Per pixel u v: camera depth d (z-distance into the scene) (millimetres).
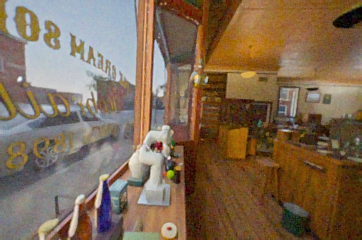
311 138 1924
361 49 3780
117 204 648
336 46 3685
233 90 5814
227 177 2766
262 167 3380
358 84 6987
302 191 1655
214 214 1757
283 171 1973
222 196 2139
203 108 5696
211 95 5683
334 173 1323
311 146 1680
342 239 1336
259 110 5865
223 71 5791
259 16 2716
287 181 1890
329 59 4543
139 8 1438
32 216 1571
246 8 2530
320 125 6864
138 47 1472
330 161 1365
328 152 1567
